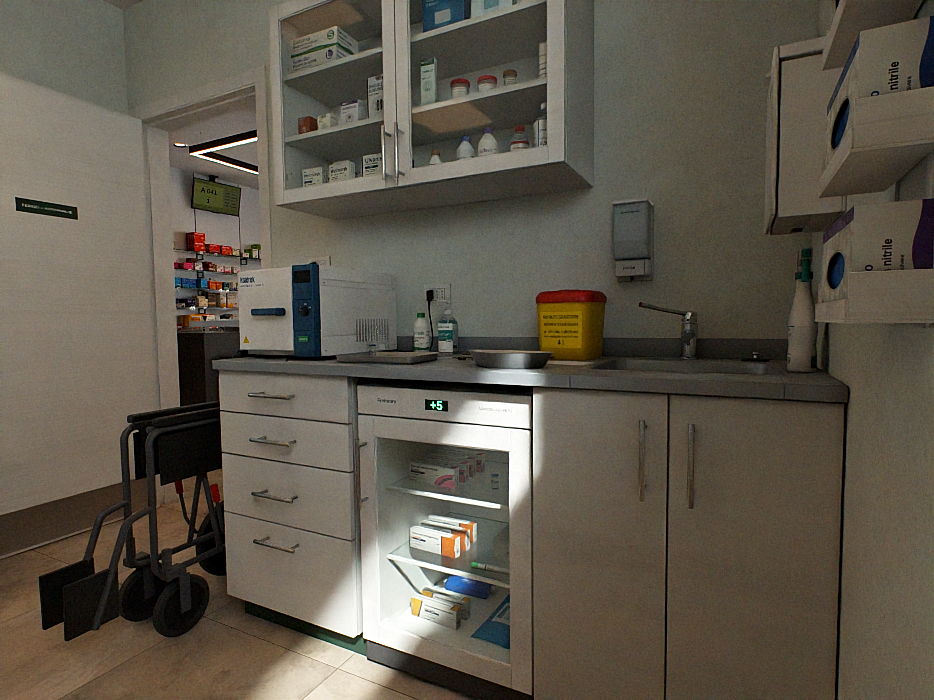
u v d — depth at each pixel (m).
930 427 0.537
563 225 1.741
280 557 1.623
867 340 0.801
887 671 0.666
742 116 1.484
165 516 2.731
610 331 1.690
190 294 6.813
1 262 2.223
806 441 0.962
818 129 0.986
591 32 1.627
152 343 2.856
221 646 1.633
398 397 1.411
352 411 1.482
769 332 1.484
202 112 2.655
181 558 2.244
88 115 2.510
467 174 1.537
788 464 0.977
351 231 2.154
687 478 1.023
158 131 2.865
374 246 2.104
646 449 1.095
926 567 0.540
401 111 1.630
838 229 0.625
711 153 1.526
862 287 0.538
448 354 1.745
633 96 1.616
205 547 1.999
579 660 1.190
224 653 1.598
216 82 2.459
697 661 1.072
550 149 1.418
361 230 2.130
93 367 2.549
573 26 1.452
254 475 1.656
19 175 2.274
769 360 1.452
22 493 2.303
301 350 1.626
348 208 1.965
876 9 0.585
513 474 1.267
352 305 1.756
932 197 0.537
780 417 0.979
